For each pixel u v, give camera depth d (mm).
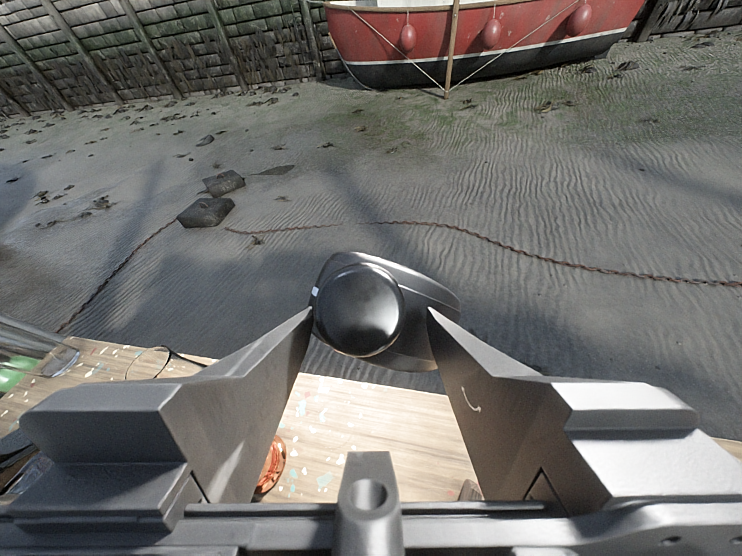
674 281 2325
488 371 71
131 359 509
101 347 540
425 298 130
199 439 53
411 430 366
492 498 72
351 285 96
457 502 51
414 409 384
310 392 421
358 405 398
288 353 95
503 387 64
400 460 343
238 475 68
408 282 129
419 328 128
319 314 95
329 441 369
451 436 355
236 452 67
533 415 55
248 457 72
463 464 332
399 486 325
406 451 349
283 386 92
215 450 58
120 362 507
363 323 95
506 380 63
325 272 129
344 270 97
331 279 97
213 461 58
